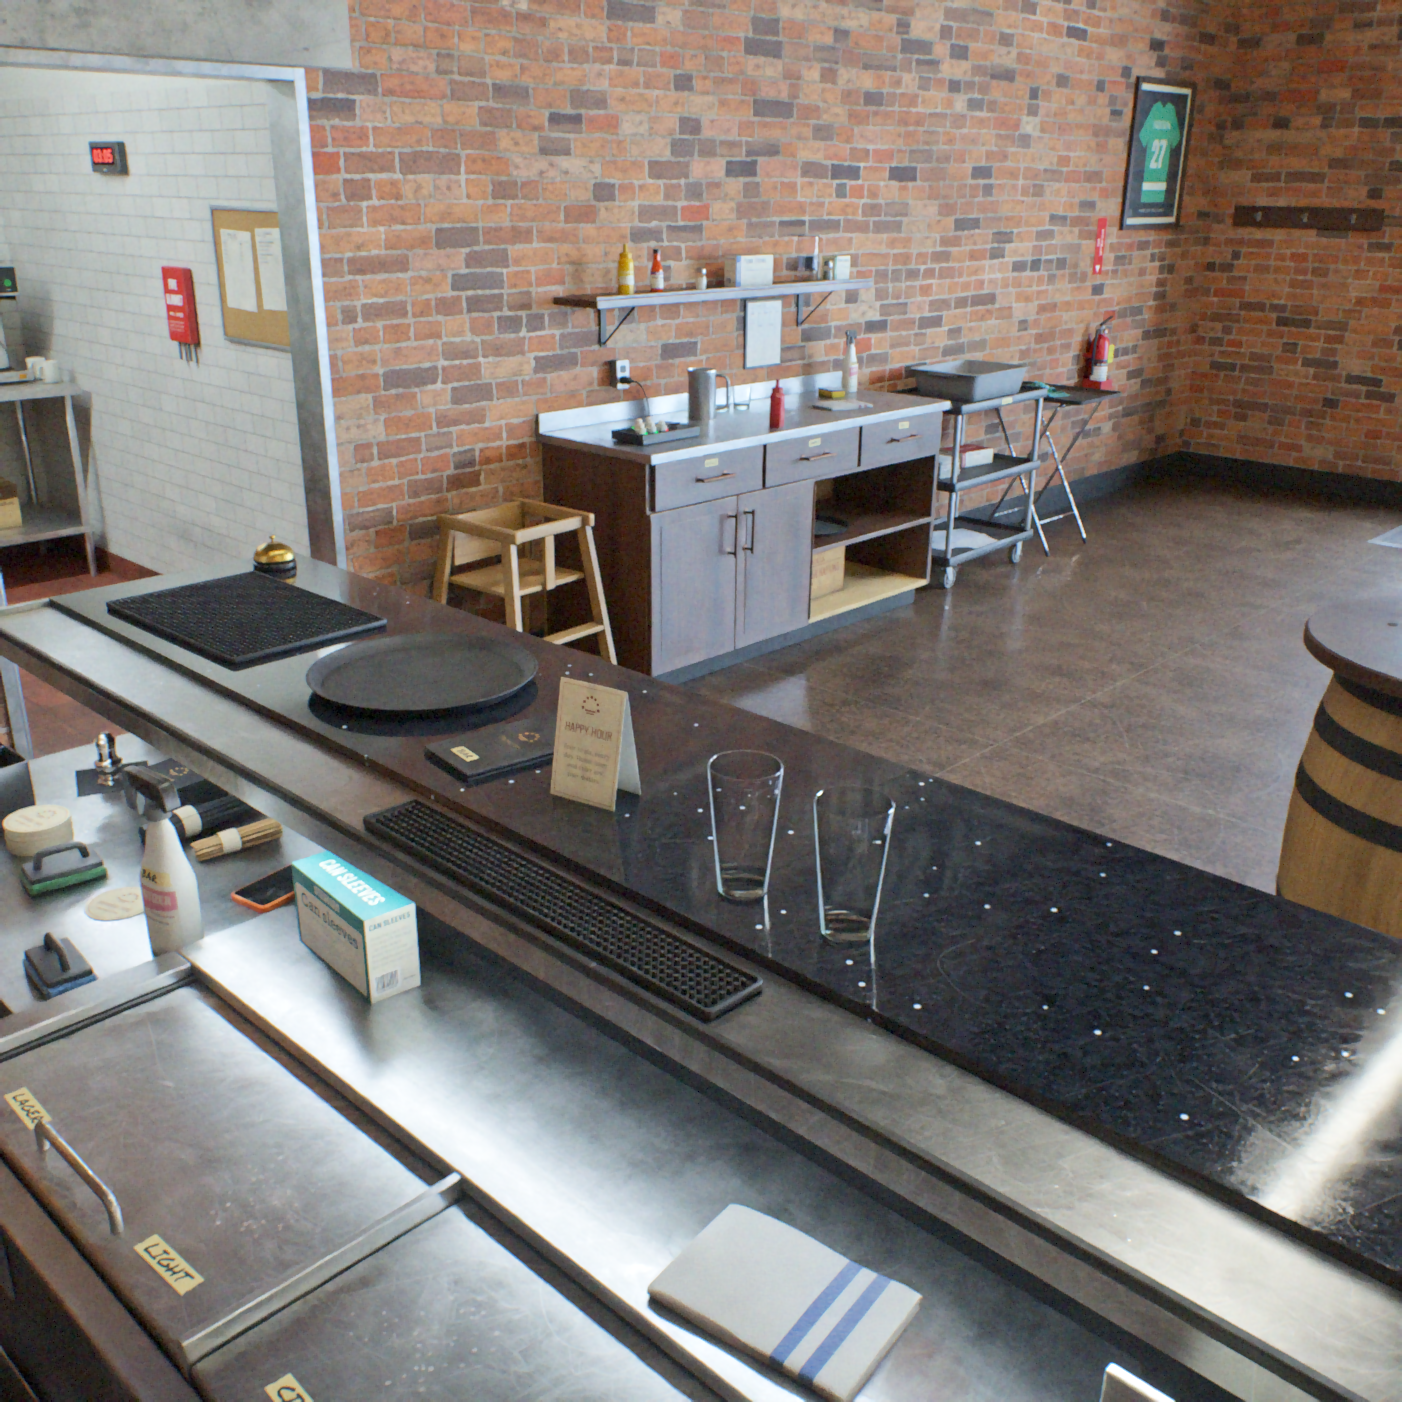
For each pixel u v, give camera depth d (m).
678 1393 1.196
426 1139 1.471
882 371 6.489
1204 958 1.397
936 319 6.695
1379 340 8.044
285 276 4.350
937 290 6.640
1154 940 1.429
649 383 5.415
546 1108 1.521
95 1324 1.281
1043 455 7.777
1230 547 7.254
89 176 5.727
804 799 1.744
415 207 4.457
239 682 2.122
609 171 4.997
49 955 1.867
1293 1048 1.253
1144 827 4.100
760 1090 1.232
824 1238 1.339
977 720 4.896
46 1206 1.425
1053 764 4.535
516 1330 1.259
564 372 5.087
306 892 1.787
